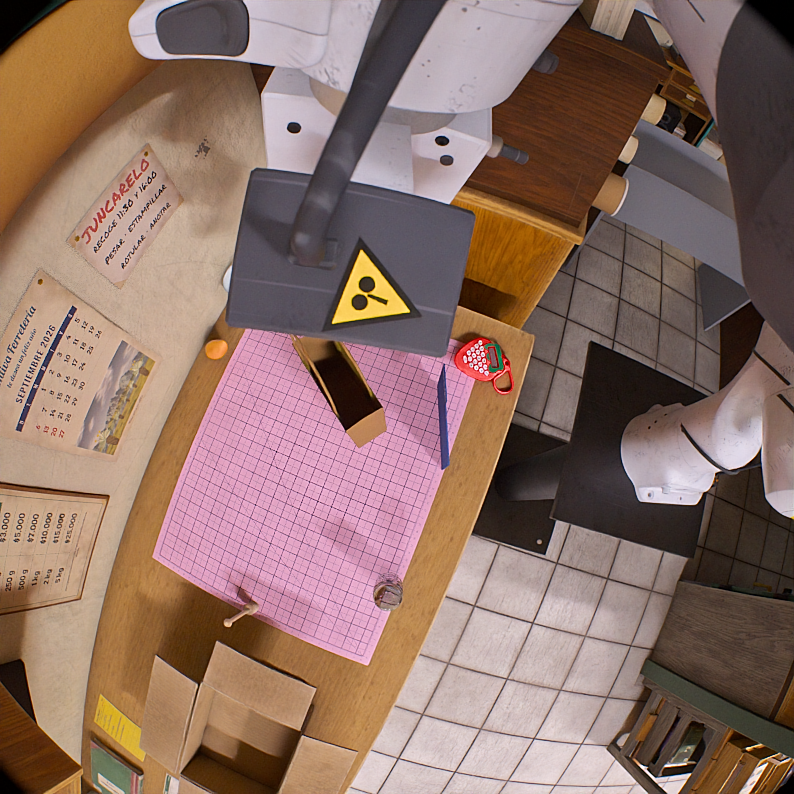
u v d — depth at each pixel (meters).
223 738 0.477
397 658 0.536
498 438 0.630
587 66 0.280
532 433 1.540
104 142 0.281
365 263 0.096
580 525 0.550
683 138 1.979
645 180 1.067
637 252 1.821
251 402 0.645
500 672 1.294
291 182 0.085
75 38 0.087
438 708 1.254
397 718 1.243
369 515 0.596
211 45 0.063
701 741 0.930
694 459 0.415
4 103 0.074
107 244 0.365
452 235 0.098
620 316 1.704
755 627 0.791
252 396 0.648
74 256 0.324
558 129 0.387
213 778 0.410
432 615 0.555
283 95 0.101
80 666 0.471
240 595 0.559
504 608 1.369
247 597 0.558
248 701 0.432
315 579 0.569
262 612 0.552
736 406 0.339
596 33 0.238
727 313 1.481
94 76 0.125
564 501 0.561
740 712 0.616
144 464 0.611
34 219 0.245
